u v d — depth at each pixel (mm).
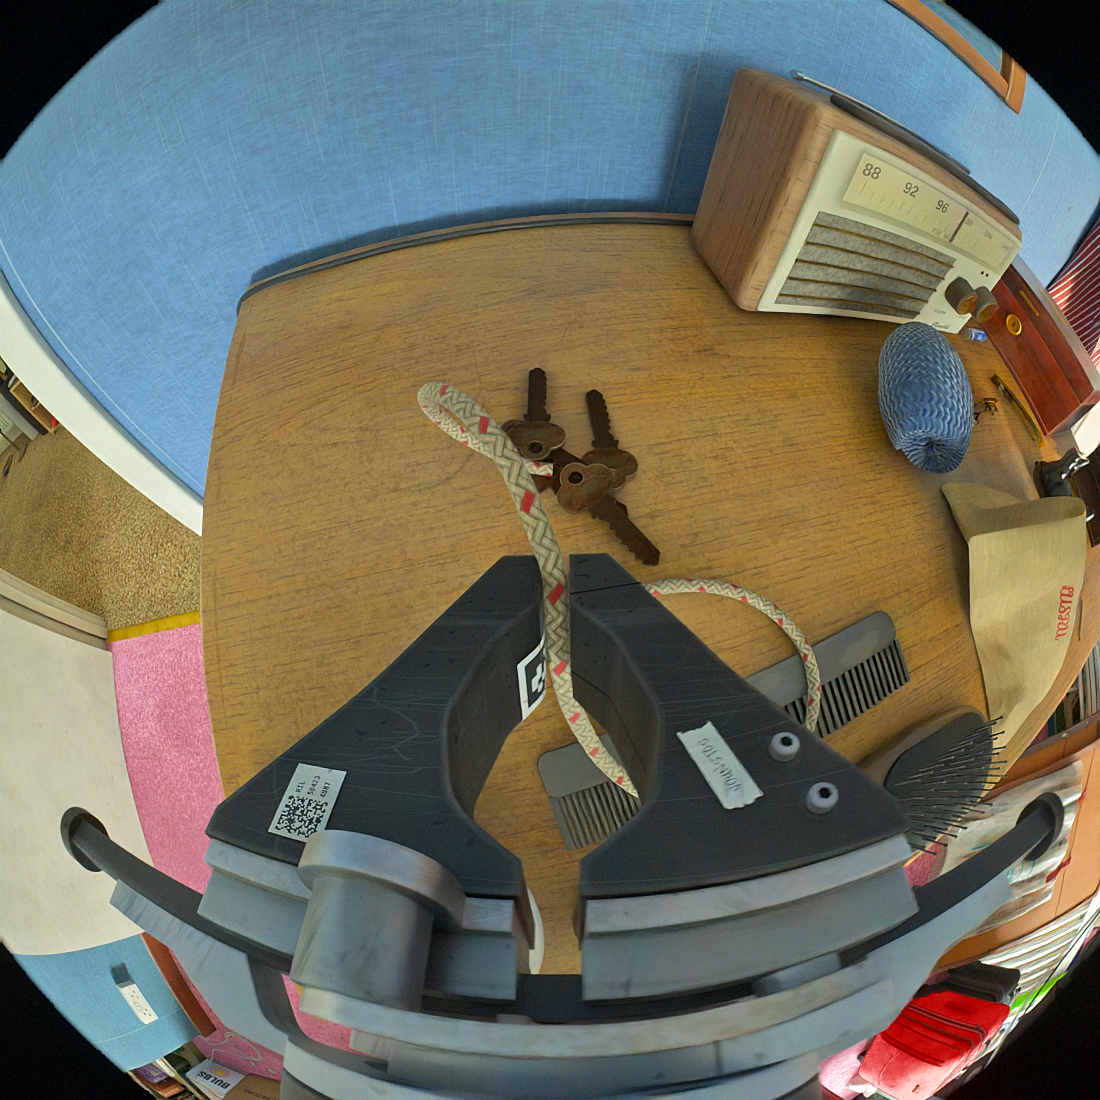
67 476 1120
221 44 64
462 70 162
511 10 120
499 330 232
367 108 171
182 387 327
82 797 571
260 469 200
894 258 186
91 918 333
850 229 168
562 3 118
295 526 191
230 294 267
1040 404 250
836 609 189
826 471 213
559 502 192
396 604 182
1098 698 604
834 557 198
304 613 179
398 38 125
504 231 266
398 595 183
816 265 197
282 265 266
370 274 248
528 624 90
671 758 56
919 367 181
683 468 208
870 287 213
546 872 150
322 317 235
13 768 342
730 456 212
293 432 207
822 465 214
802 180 146
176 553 1052
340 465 202
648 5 118
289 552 187
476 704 76
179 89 79
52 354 190
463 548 191
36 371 183
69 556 1015
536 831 156
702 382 227
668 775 54
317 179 210
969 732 149
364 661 174
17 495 1077
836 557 198
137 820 759
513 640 87
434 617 181
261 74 109
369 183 229
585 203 291
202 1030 423
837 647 179
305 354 225
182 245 202
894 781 144
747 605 188
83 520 1064
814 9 82
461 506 197
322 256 274
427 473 202
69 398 237
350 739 60
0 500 1060
